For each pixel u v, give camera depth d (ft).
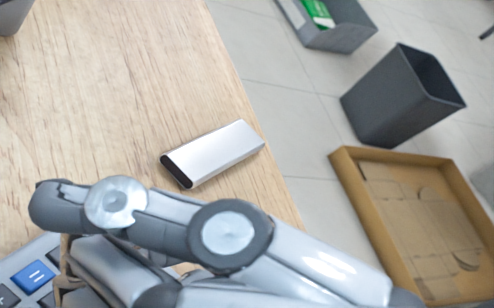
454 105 6.139
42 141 1.147
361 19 7.708
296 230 0.532
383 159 6.545
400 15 9.819
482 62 10.591
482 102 9.385
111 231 0.566
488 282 6.243
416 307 0.482
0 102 1.150
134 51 1.470
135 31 1.522
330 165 6.030
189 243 0.527
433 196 6.649
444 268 5.895
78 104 1.258
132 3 1.592
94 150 1.203
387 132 6.450
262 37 6.896
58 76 1.277
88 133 1.223
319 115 6.511
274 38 7.036
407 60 6.668
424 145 7.411
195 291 0.490
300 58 7.076
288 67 6.792
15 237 0.993
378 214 5.546
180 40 1.606
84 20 1.440
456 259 6.137
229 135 1.407
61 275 0.707
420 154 6.711
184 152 1.287
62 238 0.652
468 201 6.868
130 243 0.715
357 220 5.702
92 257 0.601
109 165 1.200
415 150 7.203
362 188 5.713
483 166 7.956
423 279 5.598
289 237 0.514
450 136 7.979
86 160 1.176
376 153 6.350
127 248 0.599
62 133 1.186
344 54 7.783
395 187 6.336
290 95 6.444
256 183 1.410
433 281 5.663
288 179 5.519
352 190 5.805
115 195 0.566
